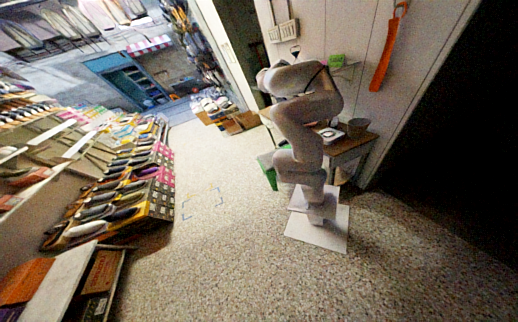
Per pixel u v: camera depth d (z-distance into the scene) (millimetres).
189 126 3668
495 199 996
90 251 1063
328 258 976
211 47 2259
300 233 1127
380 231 1019
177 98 7282
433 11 392
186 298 1002
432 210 1037
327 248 1011
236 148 2322
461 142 1241
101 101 6301
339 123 940
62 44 4899
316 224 1119
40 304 857
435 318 701
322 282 895
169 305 996
